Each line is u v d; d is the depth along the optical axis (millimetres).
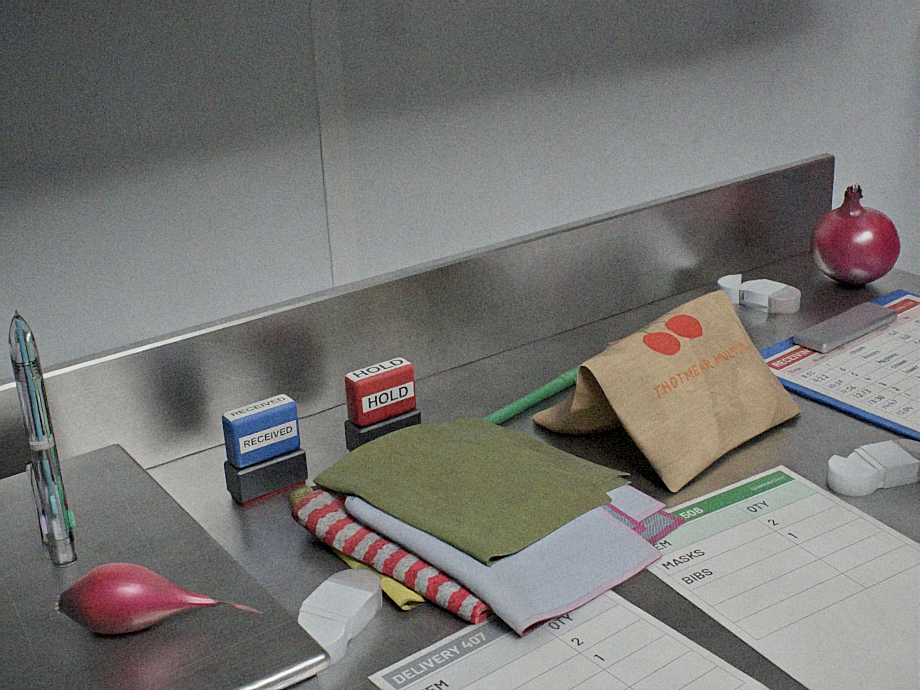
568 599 722
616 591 737
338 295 933
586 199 1068
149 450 881
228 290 898
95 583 608
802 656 675
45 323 827
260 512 830
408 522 754
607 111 1051
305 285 934
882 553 760
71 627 628
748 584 737
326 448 906
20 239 800
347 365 956
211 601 625
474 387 987
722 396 867
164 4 808
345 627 694
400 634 707
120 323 858
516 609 698
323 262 937
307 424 940
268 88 868
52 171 799
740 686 655
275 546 792
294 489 855
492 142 993
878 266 1116
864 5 1197
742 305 1118
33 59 771
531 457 840
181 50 824
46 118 786
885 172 1294
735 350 901
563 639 696
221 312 900
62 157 800
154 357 861
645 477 854
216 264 886
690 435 846
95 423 851
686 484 844
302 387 939
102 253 835
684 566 756
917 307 1091
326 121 899
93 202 821
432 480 804
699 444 848
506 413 929
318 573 764
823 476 847
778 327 1072
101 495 745
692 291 1151
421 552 736
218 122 854
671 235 1115
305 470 855
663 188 1116
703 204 1127
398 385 881
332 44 883
